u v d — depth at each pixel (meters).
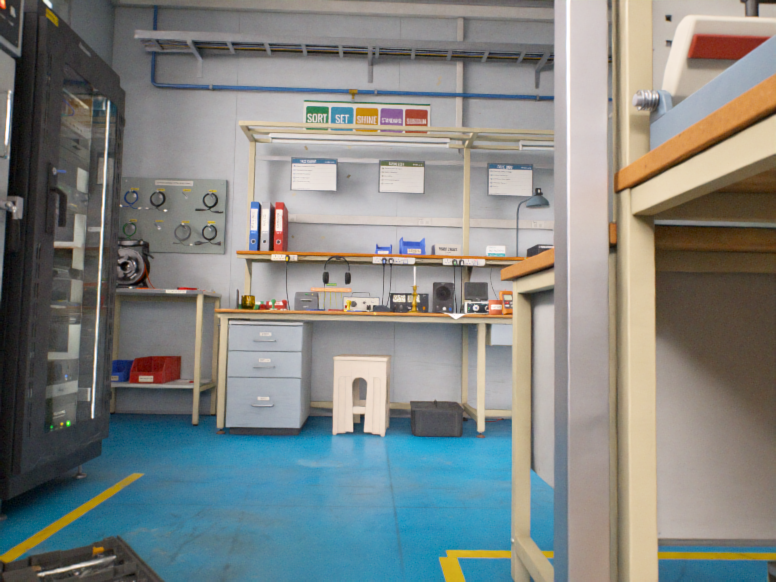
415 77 4.065
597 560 0.764
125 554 1.155
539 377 1.361
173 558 1.503
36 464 1.816
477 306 3.471
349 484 2.236
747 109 0.528
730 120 0.553
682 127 0.685
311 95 4.034
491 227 3.998
